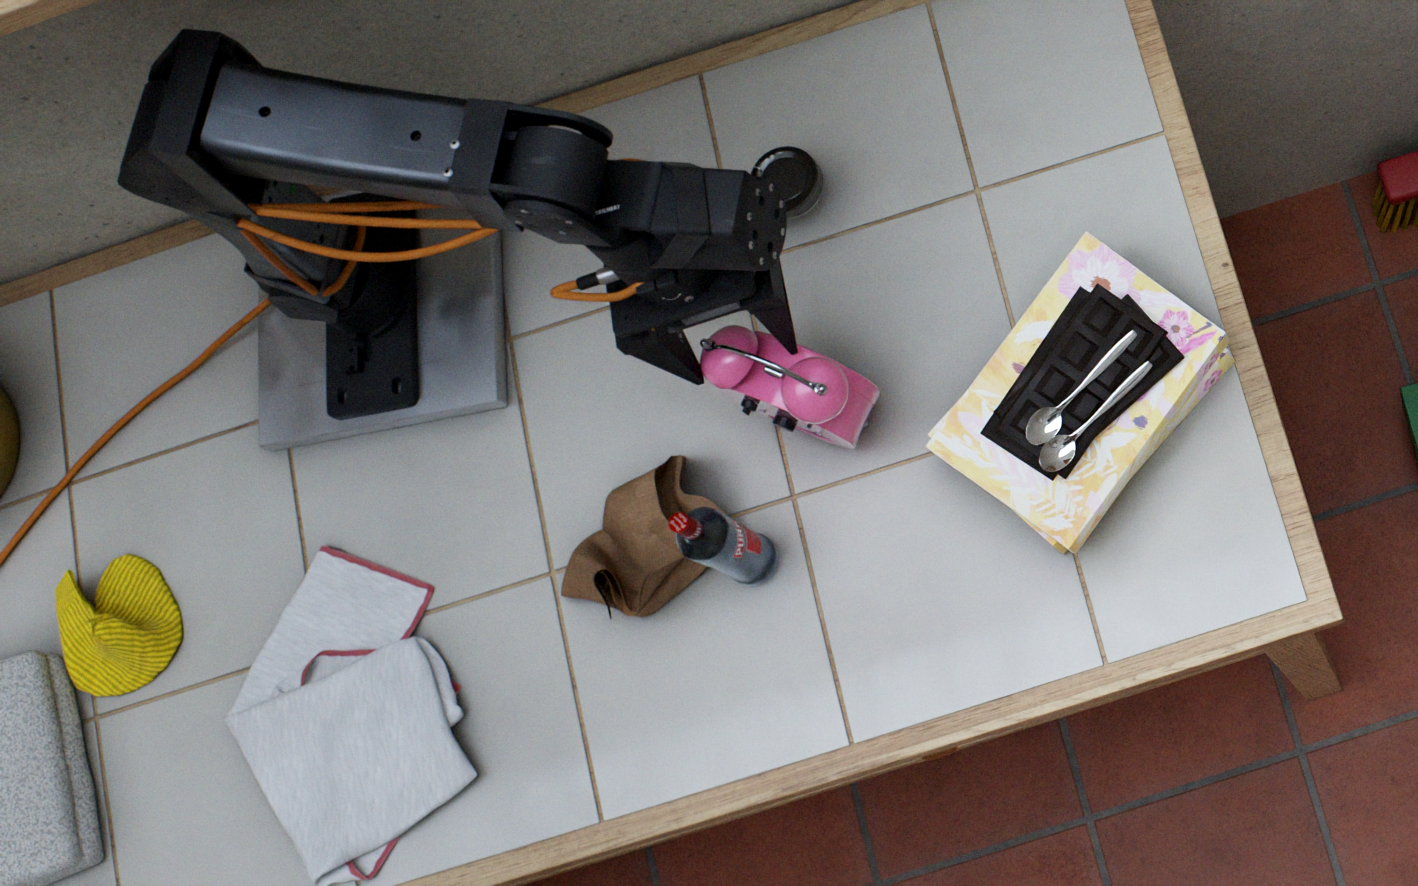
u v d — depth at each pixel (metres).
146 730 1.419
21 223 1.471
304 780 1.396
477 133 1.102
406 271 1.495
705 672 1.423
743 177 1.168
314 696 1.404
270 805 1.401
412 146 1.095
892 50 1.569
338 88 1.096
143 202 1.507
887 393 1.483
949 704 1.412
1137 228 1.517
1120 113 1.546
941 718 1.411
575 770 1.404
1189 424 1.469
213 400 1.497
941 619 1.431
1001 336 1.494
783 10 1.570
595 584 1.406
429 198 1.113
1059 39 1.567
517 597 1.443
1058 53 1.563
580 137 1.118
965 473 1.384
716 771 1.401
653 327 1.273
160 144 1.049
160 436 1.489
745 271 1.277
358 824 1.378
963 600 1.434
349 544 1.459
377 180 1.092
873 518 1.454
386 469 1.476
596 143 1.127
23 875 1.350
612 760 1.405
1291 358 2.273
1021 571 1.440
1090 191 1.527
